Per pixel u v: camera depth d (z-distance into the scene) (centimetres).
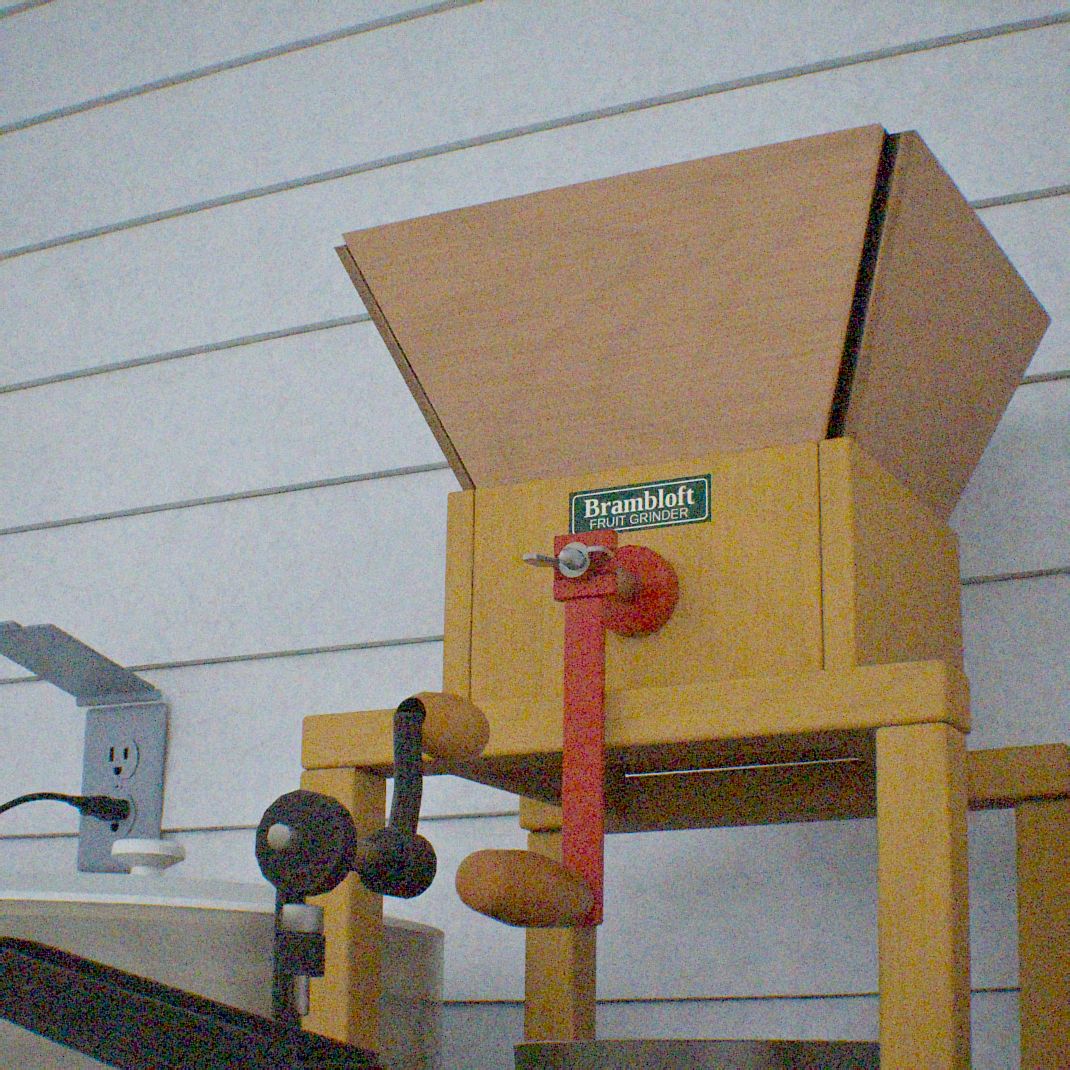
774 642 87.1
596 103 135.1
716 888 117.7
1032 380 116.6
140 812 137.4
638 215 91.1
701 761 104.2
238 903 93.7
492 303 94.9
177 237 151.0
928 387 94.6
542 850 110.0
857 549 87.0
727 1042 83.7
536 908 76.5
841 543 86.8
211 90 153.4
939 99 123.8
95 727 141.1
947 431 98.0
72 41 162.0
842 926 113.3
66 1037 61.3
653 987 117.4
